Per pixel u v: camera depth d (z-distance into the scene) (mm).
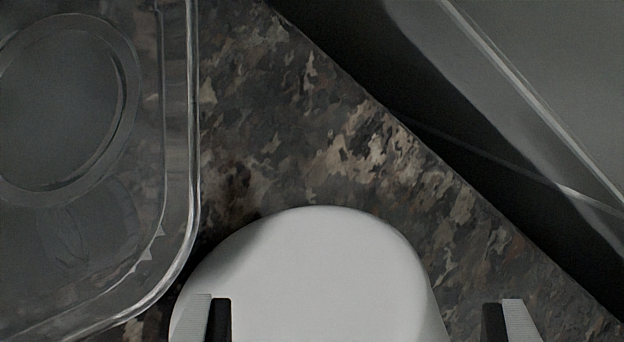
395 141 311
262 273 270
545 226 510
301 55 280
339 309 260
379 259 265
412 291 259
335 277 265
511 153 421
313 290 264
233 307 266
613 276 532
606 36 267
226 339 143
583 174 392
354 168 304
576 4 260
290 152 287
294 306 263
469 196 339
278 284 267
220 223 280
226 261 274
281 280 267
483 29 311
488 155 446
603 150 354
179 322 143
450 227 338
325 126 292
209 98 266
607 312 412
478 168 475
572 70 302
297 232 274
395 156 313
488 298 361
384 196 315
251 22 267
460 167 493
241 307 266
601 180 388
